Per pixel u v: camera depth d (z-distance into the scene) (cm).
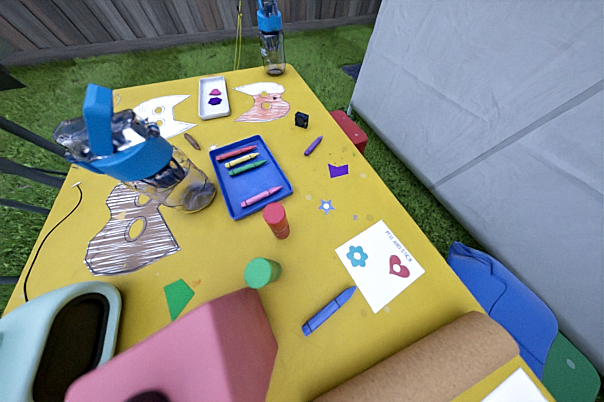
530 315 34.2
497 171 50.7
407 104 71.3
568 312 46.0
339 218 25.9
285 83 48.3
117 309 18.3
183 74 150.6
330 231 24.7
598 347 43.0
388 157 98.0
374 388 14.3
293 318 19.2
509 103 44.1
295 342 18.1
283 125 37.9
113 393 7.7
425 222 75.9
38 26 134.0
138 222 25.2
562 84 36.1
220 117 39.3
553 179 41.3
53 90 131.4
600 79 32.2
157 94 44.4
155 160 16.4
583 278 41.7
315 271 21.8
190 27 165.5
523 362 17.4
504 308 35.0
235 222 25.3
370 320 19.1
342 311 19.6
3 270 63.7
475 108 50.8
